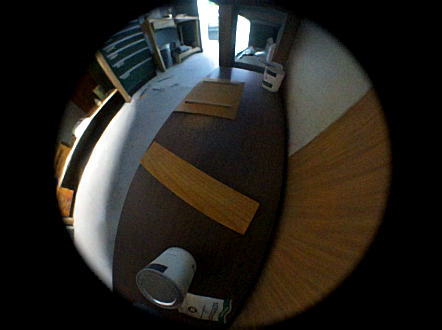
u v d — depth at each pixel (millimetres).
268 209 257
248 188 279
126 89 758
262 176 292
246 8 211
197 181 246
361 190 64
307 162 219
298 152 273
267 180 288
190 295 143
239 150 321
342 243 61
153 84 967
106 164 550
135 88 891
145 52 670
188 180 247
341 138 117
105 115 807
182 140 333
